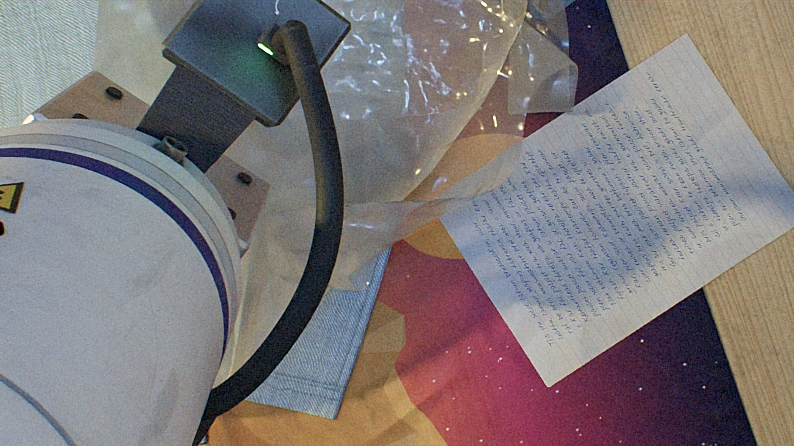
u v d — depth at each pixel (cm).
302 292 25.8
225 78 30.5
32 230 22.1
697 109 66.2
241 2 30.7
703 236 65.9
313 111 26.1
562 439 65.4
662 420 65.4
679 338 65.6
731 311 65.8
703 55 66.4
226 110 31.0
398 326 65.6
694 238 65.8
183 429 23.0
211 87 30.7
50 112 33.5
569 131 66.0
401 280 65.7
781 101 66.3
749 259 65.9
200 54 30.3
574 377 65.5
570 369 65.5
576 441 65.4
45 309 19.9
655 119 66.1
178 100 30.8
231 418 65.3
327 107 26.3
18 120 65.1
